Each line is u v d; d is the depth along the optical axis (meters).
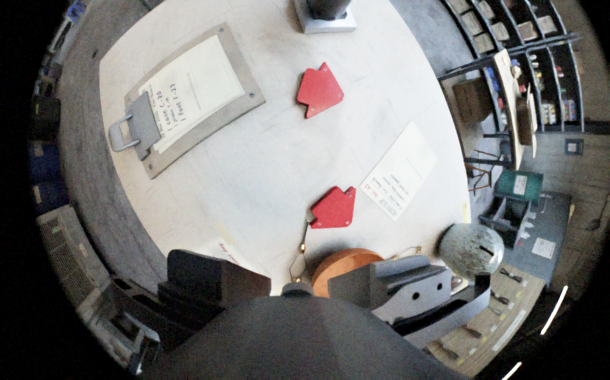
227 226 0.202
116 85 0.130
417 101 0.273
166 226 0.174
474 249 0.211
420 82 0.275
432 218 0.300
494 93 1.684
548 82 0.805
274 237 0.220
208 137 0.192
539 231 0.968
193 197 0.188
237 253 0.206
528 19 0.605
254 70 0.203
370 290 0.056
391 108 0.258
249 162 0.208
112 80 0.124
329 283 0.102
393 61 0.257
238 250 0.206
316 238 0.236
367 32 0.243
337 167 0.239
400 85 0.262
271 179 0.217
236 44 0.183
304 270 0.230
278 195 0.220
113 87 0.127
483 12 1.096
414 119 0.272
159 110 0.156
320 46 0.224
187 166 0.185
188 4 0.158
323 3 0.171
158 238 0.168
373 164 0.254
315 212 0.220
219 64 0.176
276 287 0.222
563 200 0.766
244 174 0.207
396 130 0.262
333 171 0.238
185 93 0.166
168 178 0.176
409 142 0.269
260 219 0.214
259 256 0.215
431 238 0.306
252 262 0.212
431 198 0.294
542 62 0.768
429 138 0.284
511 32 1.023
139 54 0.141
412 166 0.273
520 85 1.192
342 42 0.232
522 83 1.204
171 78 0.158
